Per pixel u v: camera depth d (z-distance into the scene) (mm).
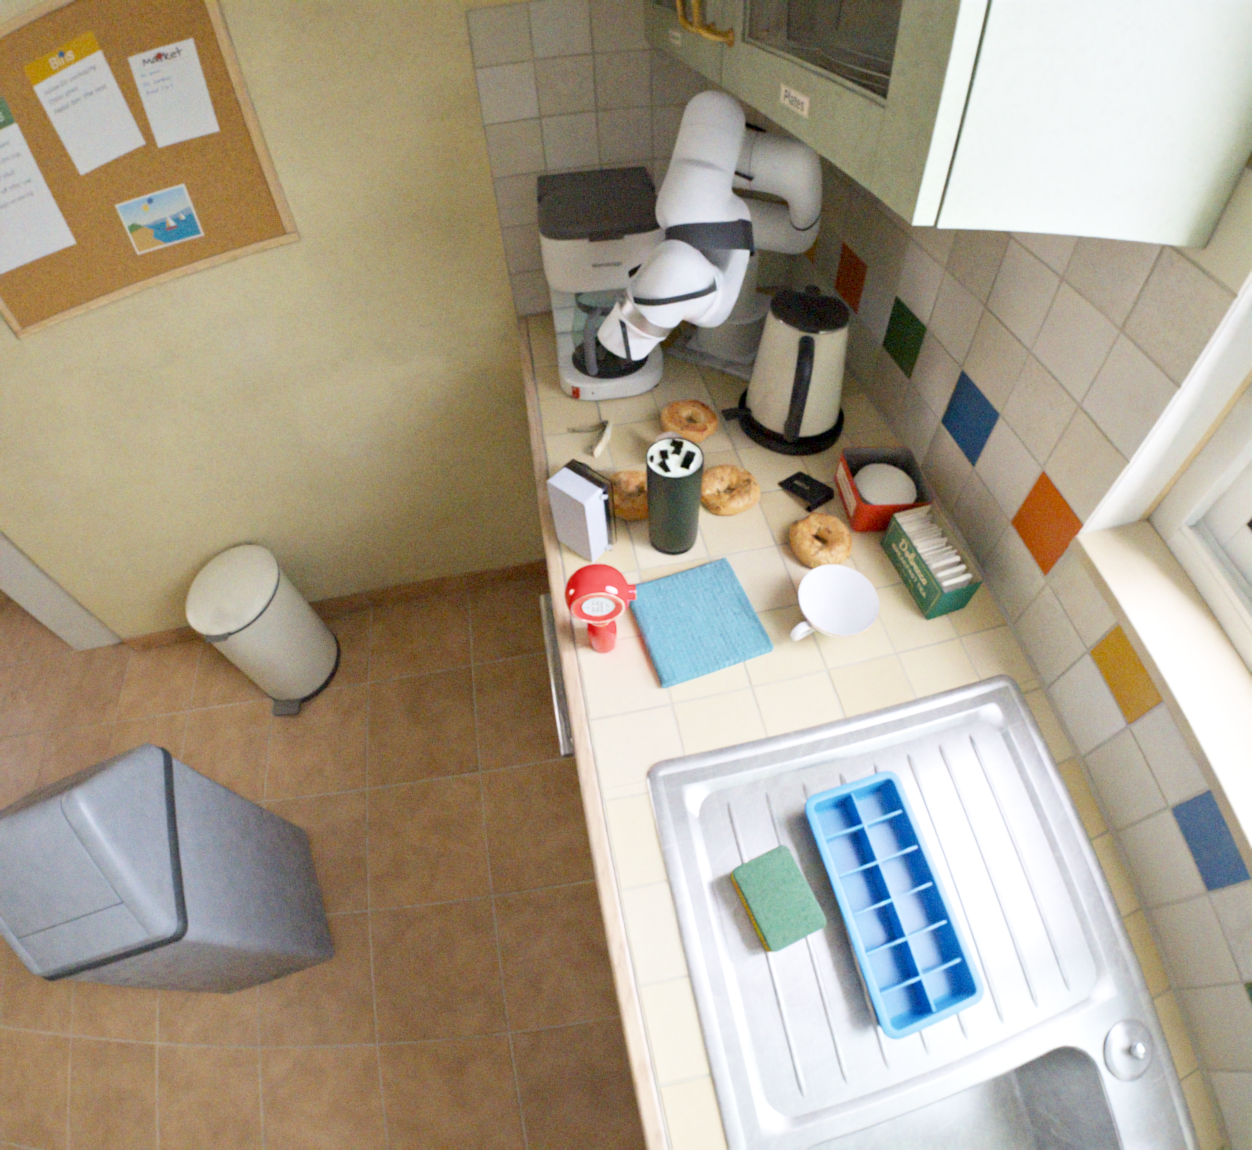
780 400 896
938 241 734
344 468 1455
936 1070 469
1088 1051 449
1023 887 566
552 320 1214
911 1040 490
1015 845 592
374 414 1349
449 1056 1175
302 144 849
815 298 831
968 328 725
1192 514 550
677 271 639
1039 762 641
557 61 833
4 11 501
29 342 944
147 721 1685
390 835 1492
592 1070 1159
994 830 607
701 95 620
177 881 849
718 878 604
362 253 1041
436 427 1421
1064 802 609
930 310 798
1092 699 611
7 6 497
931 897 557
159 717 1693
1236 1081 365
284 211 919
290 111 799
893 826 617
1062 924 536
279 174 878
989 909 557
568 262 825
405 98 835
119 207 812
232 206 886
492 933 1348
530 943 1333
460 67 815
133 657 1829
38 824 684
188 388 1160
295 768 1601
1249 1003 371
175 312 1017
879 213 857
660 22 720
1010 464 704
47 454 1164
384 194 961
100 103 668
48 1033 1100
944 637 752
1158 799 513
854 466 905
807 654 749
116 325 993
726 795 657
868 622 727
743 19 479
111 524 1392
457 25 760
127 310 977
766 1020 517
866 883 585
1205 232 352
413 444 1446
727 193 646
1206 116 273
